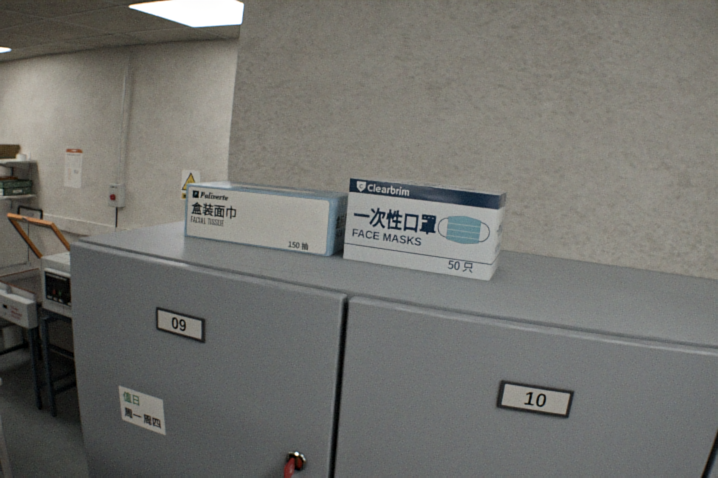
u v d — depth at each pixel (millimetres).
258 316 582
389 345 537
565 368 483
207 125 3486
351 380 555
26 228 4229
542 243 885
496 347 503
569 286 664
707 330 495
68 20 2696
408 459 545
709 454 458
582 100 836
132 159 3727
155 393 647
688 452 448
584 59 826
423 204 678
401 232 692
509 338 498
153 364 642
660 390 454
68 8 2412
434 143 925
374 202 699
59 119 3956
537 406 493
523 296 597
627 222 834
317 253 730
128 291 641
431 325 521
